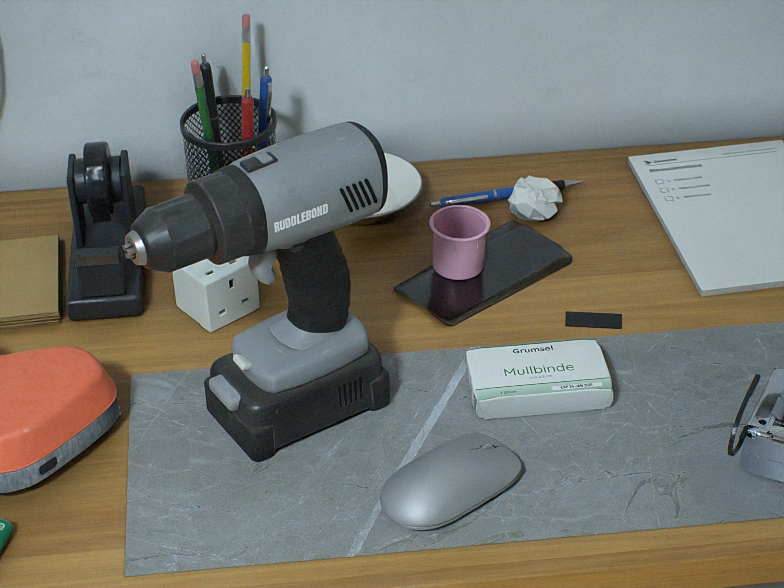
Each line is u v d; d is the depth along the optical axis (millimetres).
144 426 1238
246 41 1400
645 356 1294
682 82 1513
